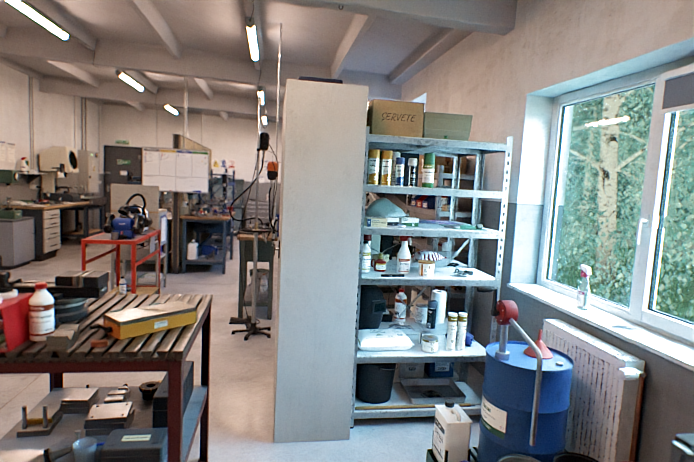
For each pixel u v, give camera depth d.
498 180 3.553
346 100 2.464
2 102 7.275
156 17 4.612
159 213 5.588
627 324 2.407
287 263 2.509
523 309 3.144
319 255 2.532
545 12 3.002
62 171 8.318
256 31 4.507
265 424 2.805
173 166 6.735
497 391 2.189
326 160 2.481
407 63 5.476
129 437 1.736
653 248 2.345
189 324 1.858
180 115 11.666
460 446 2.274
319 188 2.492
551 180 3.234
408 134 2.706
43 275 6.387
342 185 2.510
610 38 2.408
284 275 2.513
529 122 3.223
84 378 3.297
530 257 3.336
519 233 3.301
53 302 1.625
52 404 2.103
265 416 2.899
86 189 10.220
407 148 3.074
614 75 2.582
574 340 2.415
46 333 1.601
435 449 2.398
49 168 8.387
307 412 2.621
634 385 2.082
